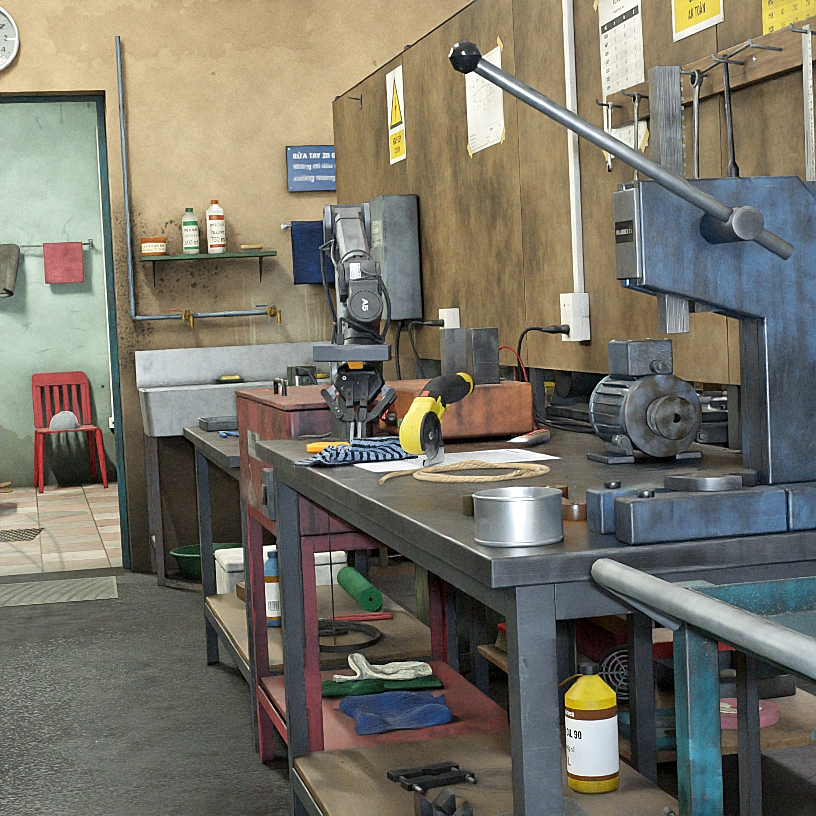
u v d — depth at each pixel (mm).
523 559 1572
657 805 2742
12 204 10947
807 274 1666
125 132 6979
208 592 5152
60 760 4086
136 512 7077
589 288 3162
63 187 11018
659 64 2753
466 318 4049
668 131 1644
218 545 7081
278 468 2869
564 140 3251
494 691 4610
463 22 3914
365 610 4759
